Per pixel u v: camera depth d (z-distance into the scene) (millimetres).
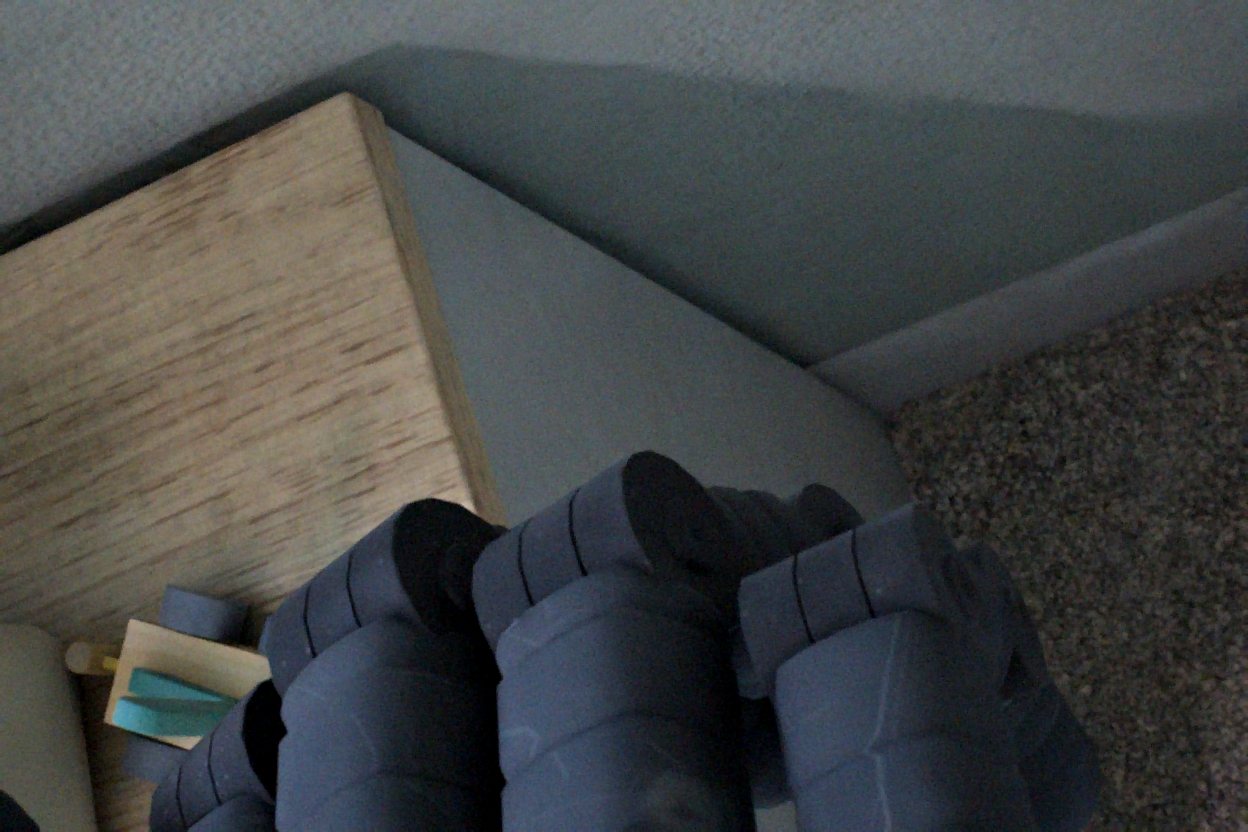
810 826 123
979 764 122
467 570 152
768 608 133
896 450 1186
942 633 128
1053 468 1157
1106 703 1131
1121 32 808
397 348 598
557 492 661
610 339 773
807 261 950
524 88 693
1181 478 1135
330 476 599
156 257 627
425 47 644
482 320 657
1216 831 1104
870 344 1106
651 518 140
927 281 1036
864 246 955
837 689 127
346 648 146
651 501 142
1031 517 1157
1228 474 1127
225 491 609
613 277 806
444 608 148
